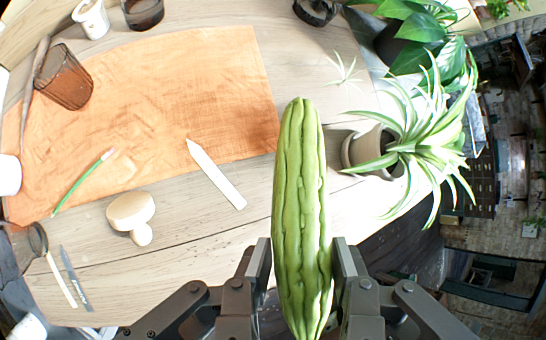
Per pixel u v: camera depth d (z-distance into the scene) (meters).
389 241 1.662
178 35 0.236
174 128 0.239
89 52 0.172
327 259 0.096
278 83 0.300
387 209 0.392
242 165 0.276
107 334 0.248
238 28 0.274
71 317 0.133
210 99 0.258
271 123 0.293
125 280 0.199
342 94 0.351
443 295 0.896
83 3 0.101
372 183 0.373
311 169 0.113
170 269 0.229
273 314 1.195
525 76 0.388
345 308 0.071
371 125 0.379
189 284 0.069
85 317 0.150
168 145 0.236
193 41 0.246
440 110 0.180
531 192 0.883
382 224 0.385
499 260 2.751
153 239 0.224
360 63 0.380
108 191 0.199
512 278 2.034
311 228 0.098
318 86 0.330
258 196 0.283
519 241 1.020
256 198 0.282
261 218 0.290
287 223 0.102
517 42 0.273
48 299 0.112
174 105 0.238
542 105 0.537
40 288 0.107
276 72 0.300
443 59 0.235
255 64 0.285
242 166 0.276
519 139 0.995
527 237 0.887
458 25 0.403
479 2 0.225
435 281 2.253
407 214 1.786
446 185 1.878
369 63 0.393
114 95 0.201
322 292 0.091
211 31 0.256
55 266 0.139
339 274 0.085
